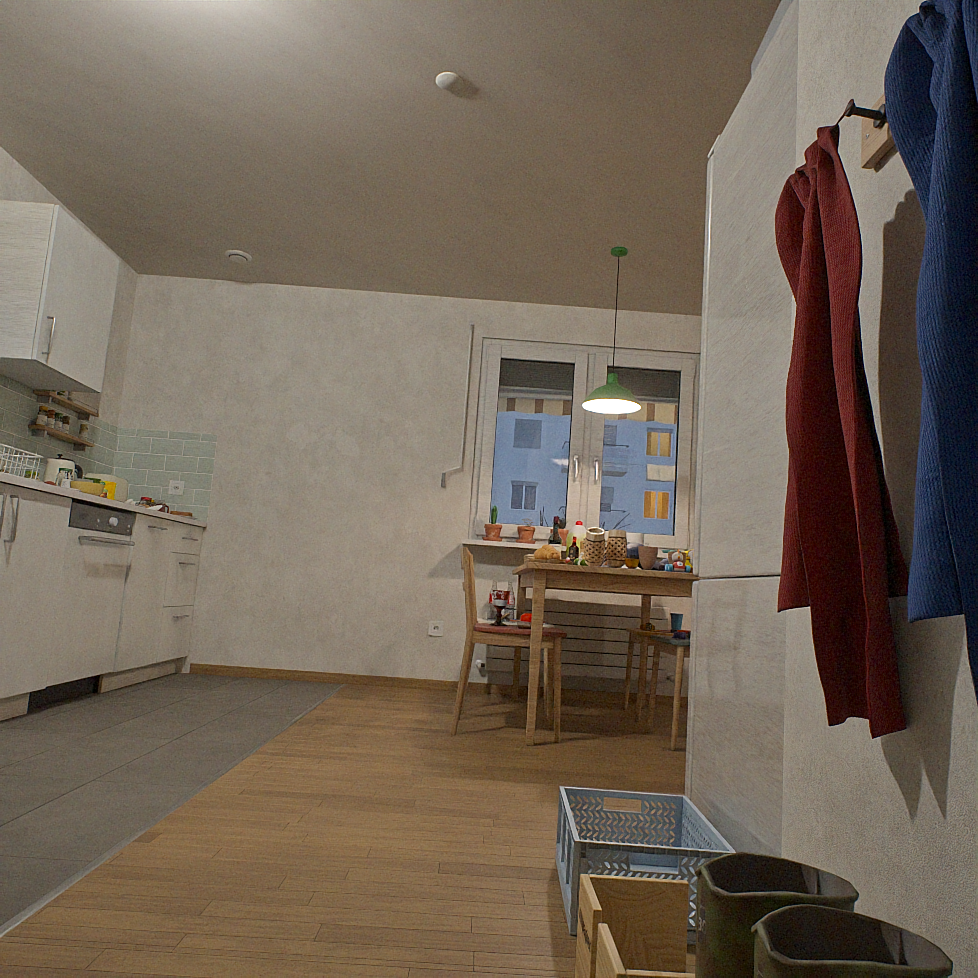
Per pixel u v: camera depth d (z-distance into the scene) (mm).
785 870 723
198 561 4616
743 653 1572
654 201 3536
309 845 1771
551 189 3494
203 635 4580
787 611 1340
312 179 3553
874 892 997
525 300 4845
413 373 4811
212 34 2638
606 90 2786
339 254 4353
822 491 1017
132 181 3688
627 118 2940
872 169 1144
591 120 2968
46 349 3324
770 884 723
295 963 1227
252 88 2917
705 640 1837
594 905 990
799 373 1039
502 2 2404
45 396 3863
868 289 1130
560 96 2838
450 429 4771
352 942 1312
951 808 852
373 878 1601
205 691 3917
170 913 1373
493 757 2839
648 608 4436
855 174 1199
